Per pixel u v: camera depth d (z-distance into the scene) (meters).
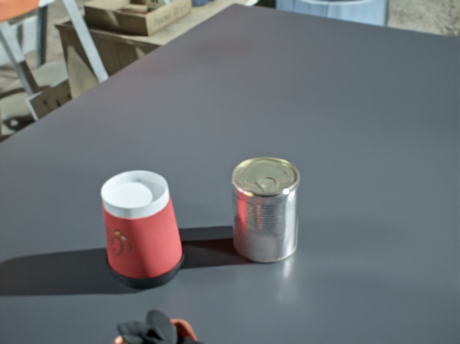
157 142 0.936
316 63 1.163
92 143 0.938
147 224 0.623
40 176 0.866
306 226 0.761
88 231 0.762
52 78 2.257
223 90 1.077
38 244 0.744
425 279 0.680
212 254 0.722
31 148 0.929
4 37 1.798
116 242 0.641
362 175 0.850
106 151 0.918
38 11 2.445
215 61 1.181
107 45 1.597
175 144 0.930
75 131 0.969
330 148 0.911
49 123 0.993
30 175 0.869
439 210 0.782
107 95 1.071
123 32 1.564
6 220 0.784
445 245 0.726
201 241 0.742
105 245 0.739
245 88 1.082
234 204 0.684
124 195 0.648
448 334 0.615
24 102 2.142
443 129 0.949
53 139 0.950
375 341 0.610
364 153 0.897
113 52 1.601
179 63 1.177
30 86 1.874
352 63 1.160
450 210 0.781
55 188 0.841
